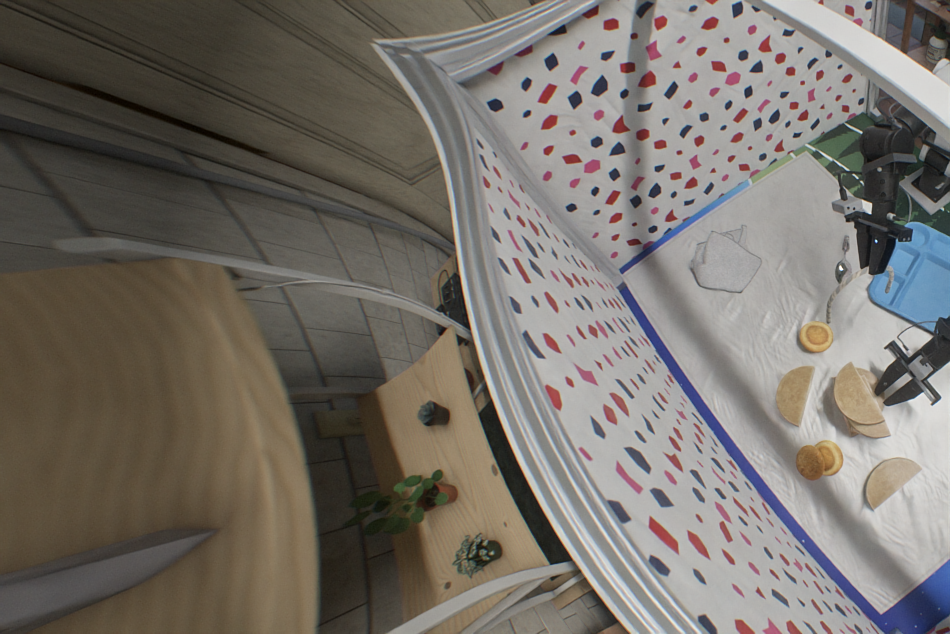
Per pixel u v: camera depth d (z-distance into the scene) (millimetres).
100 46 795
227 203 776
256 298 673
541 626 676
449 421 594
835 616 619
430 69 351
